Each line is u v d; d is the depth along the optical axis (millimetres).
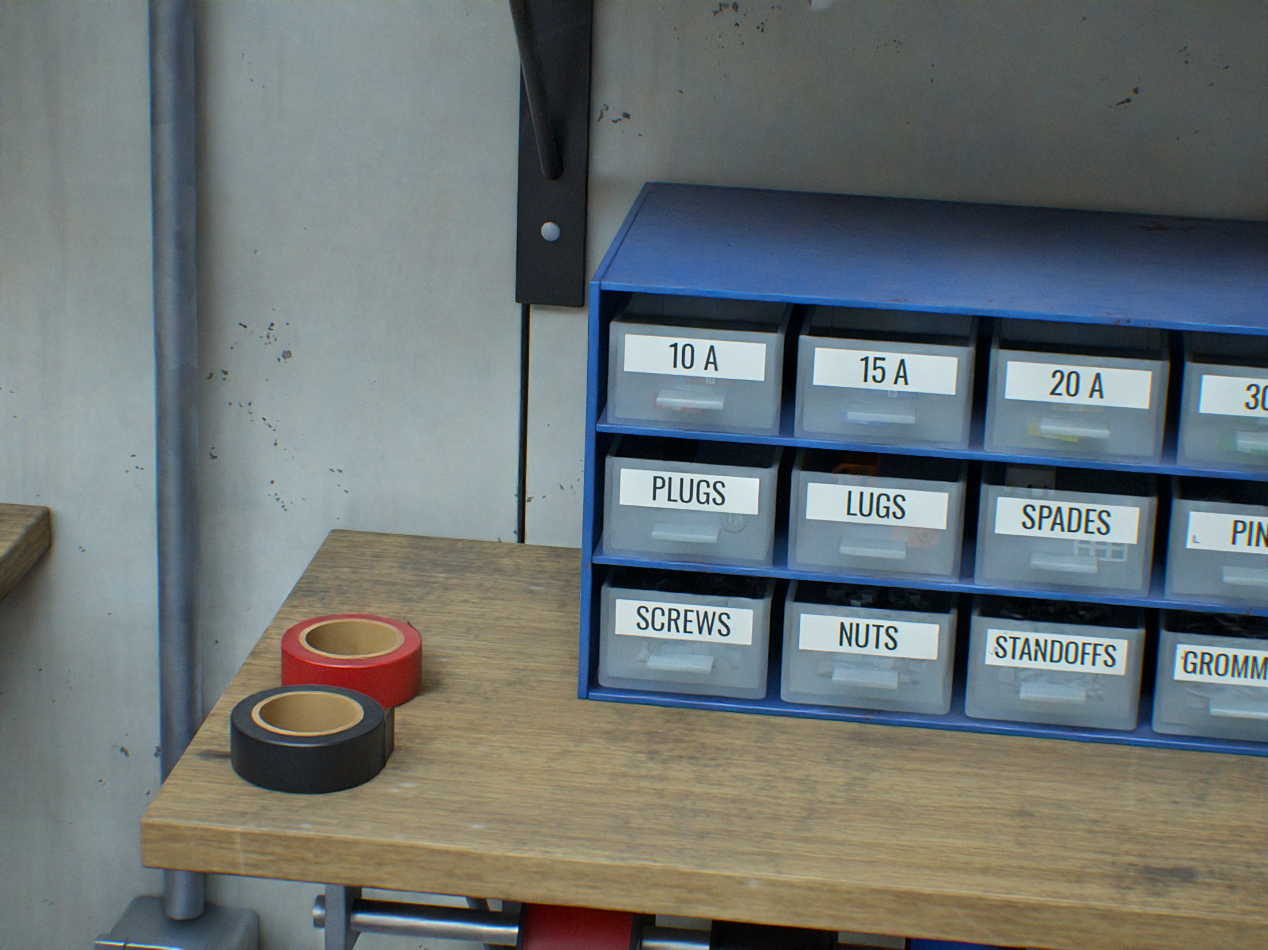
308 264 1320
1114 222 1241
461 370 1326
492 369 1324
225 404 1345
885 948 1163
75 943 1438
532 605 1278
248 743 1107
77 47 1304
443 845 1073
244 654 1381
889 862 1071
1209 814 1115
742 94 1273
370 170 1304
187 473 1328
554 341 1316
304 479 1351
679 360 1145
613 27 1271
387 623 1205
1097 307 1128
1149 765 1152
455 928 1177
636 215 1228
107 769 1407
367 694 1170
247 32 1292
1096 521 1144
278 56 1294
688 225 1215
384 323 1324
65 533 1374
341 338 1329
